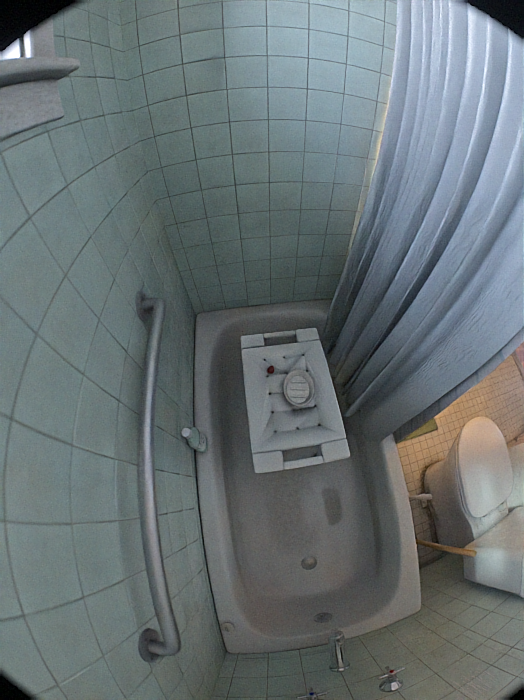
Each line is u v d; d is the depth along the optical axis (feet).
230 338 3.725
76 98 0.400
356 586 2.322
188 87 1.001
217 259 2.879
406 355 1.884
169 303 2.452
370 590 2.055
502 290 0.854
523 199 0.547
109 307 1.251
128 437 1.307
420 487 3.412
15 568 0.233
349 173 1.990
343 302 2.940
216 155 1.706
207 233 2.515
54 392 0.733
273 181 2.054
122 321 1.415
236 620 1.590
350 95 1.168
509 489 1.983
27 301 0.585
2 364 0.459
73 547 0.556
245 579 2.300
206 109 1.250
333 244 2.883
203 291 3.325
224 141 1.586
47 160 0.472
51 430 0.674
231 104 1.246
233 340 3.783
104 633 0.384
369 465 2.880
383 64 0.761
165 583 0.818
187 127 1.376
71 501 0.668
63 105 0.352
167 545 1.371
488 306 0.980
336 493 3.275
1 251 0.403
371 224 1.976
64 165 0.601
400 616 1.454
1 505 0.313
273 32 0.557
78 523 0.657
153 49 0.516
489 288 0.939
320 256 3.052
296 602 2.269
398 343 1.998
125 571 0.799
